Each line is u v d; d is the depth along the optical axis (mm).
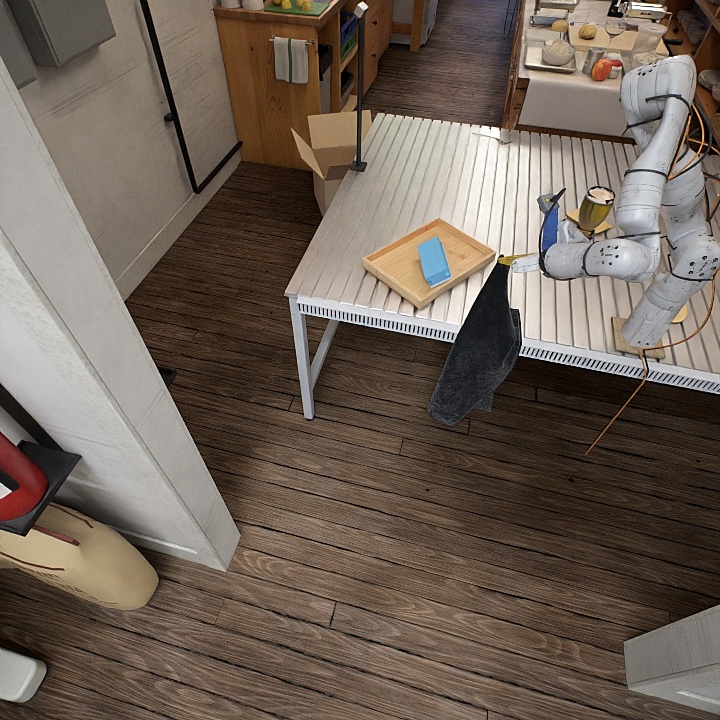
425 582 1592
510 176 1881
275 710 1364
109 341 788
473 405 1524
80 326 717
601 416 2033
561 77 2095
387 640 1481
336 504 1762
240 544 1663
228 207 3010
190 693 1386
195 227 2867
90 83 1967
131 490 1222
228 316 2385
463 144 2048
